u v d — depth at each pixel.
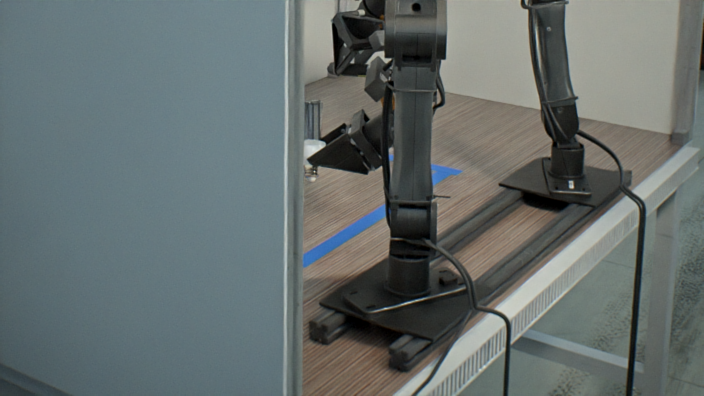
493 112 2.672
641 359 3.105
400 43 1.586
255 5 1.187
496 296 1.743
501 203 2.040
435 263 1.846
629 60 2.552
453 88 2.820
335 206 2.098
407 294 1.638
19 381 1.533
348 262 1.865
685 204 4.203
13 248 1.482
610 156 2.382
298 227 1.239
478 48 2.762
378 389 1.488
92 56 1.337
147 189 1.323
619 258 3.741
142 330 1.369
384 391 1.484
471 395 2.920
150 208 1.326
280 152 1.202
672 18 2.481
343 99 2.761
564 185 2.085
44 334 1.476
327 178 2.239
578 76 2.628
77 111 1.368
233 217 1.255
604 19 2.569
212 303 1.295
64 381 1.469
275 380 1.261
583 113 2.636
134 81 1.305
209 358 1.313
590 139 2.167
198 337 1.317
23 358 1.509
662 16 2.493
